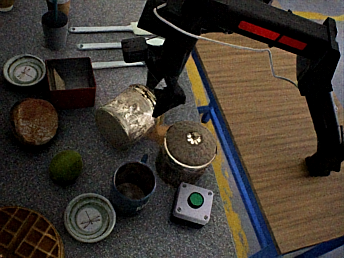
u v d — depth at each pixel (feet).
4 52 2.879
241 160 3.056
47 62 2.647
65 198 2.360
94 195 2.336
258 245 5.621
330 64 2.053
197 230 2.434
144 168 2.285
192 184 2.566
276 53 3.841
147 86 2.656
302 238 2.760
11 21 3.069
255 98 3.429
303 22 2.050
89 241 2.173
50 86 2.567
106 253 2.230
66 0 2.967
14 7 3.163
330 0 9.837
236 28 2.055
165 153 2.350
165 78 2.389
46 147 2.522
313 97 2.365
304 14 9.184
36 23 3.115
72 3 3.339
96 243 2.250
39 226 2.112
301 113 3.454
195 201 2.318
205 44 3.679
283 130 3.293
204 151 2.318
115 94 2.888
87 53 3.053
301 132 3.327
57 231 2.237
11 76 2.731
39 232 2.091
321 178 3.099
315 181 3.069
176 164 2.310
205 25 2.066
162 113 2.472
